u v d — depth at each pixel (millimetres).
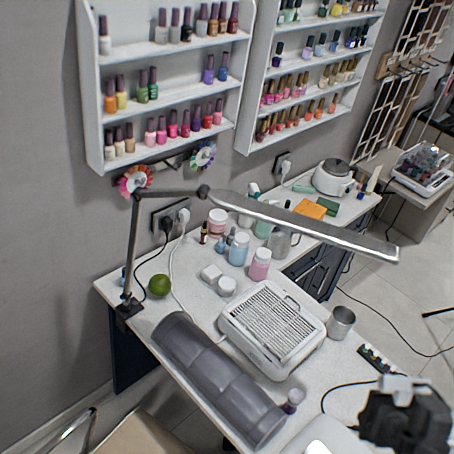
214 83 1168
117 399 1833
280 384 1166
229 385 1067
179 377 1138
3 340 1214
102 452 1239
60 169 1021
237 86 1217
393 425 719
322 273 2007
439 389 2098
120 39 922
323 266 1950
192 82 1147
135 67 992
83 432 1711
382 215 3029
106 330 1571
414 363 2194
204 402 1098
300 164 1924
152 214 1357
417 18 1735
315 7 1334
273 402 1074
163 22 936
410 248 2874
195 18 1032
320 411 1126
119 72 969
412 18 1776
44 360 1407
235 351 1221
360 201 1863
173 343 1146
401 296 2533
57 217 1100
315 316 1357
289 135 1560
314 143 1903
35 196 1015
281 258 1513
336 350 1275
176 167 1320
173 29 958
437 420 622
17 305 1176
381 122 2216
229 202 869
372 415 768
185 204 1425
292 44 1361
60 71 880
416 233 2893
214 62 1163
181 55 1068
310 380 1189
